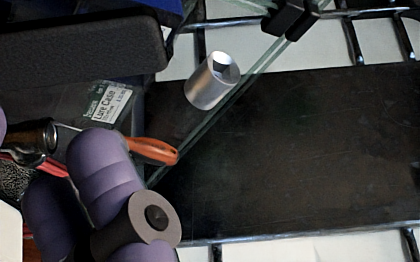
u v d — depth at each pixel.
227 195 1.112
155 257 0.071
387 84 1.252
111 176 0.076
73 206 0.086
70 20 0.364
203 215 1.090
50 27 0.364
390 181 1.112
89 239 0.084
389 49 1.357
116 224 0.074
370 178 1.118
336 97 1.238
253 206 1.096
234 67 0.424
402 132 1.177
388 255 1.061
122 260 0.070
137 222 0.073
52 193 0.085
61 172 0.560
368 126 1.190
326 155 1.153
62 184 0.088
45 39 0.368
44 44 0.373
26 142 0.467
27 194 0.086
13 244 0.624
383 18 1.418
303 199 1.098
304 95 1.245
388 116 1.202
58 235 0.083
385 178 1.116
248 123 1.208
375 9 1.396
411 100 1.224
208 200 1.107
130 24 0.362
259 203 1.098
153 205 0.077
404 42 1.344
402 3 1.451
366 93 1.240
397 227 1.065
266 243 1.086
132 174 0.079
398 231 1.087
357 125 1.193
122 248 0.072
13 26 0.367
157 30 0.373
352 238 1.084
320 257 1.065
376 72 1.273
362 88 1.249
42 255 0.084
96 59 0.392
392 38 1.377
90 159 0.077
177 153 0.542
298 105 1.230
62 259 0.082
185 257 1.077
